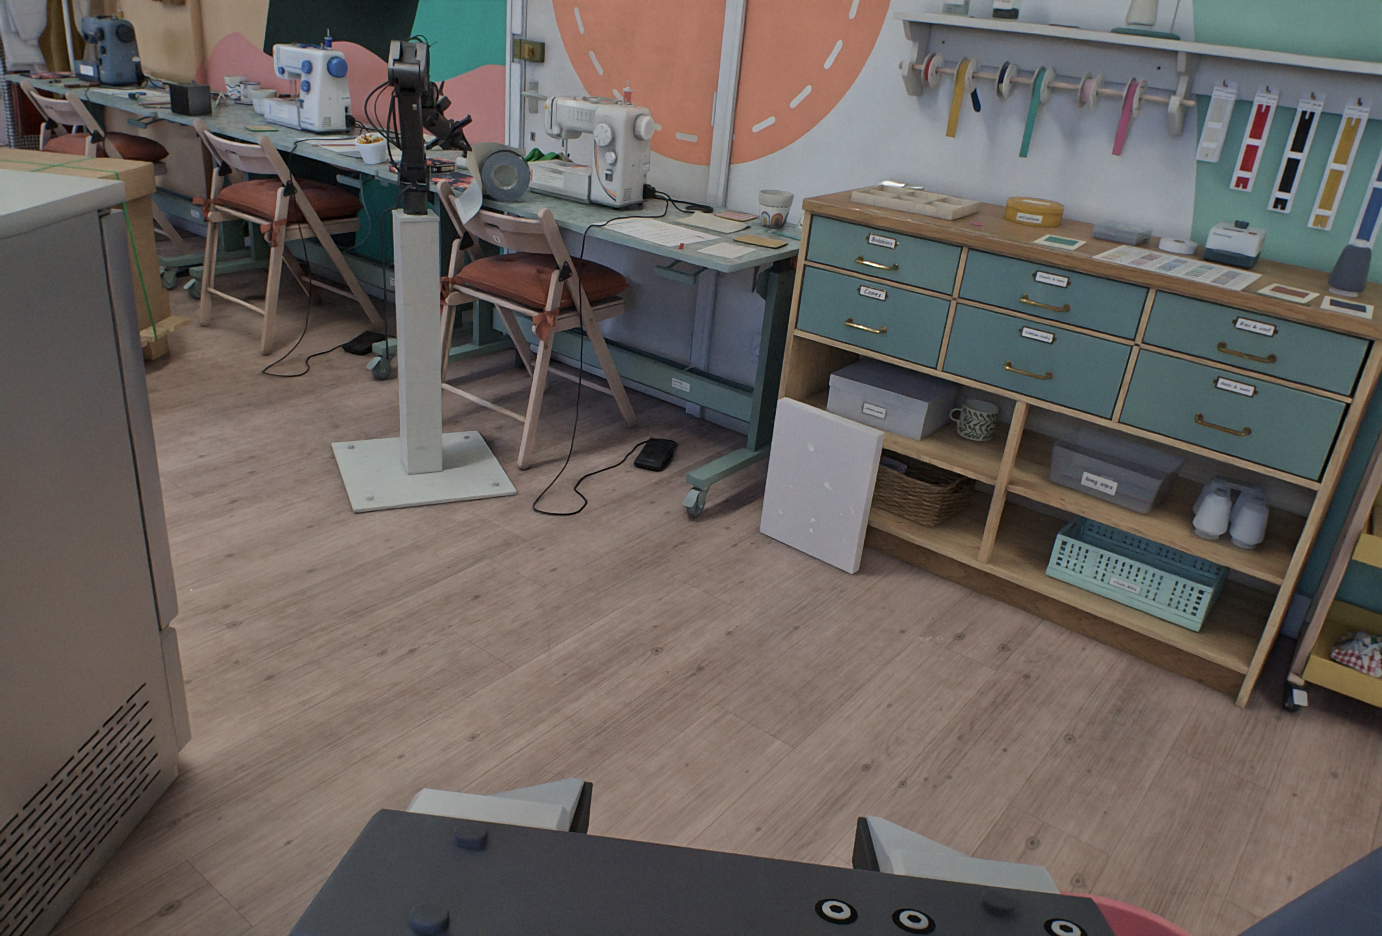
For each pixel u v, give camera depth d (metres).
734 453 3.034
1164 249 2.371
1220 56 2.327
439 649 2.265
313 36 4.352
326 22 4.273
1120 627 2.465
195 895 1.627
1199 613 2.375
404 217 2.676
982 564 2.611
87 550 1.511
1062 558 2.643
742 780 1.967
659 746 2.035
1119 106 2.508
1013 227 2.474
